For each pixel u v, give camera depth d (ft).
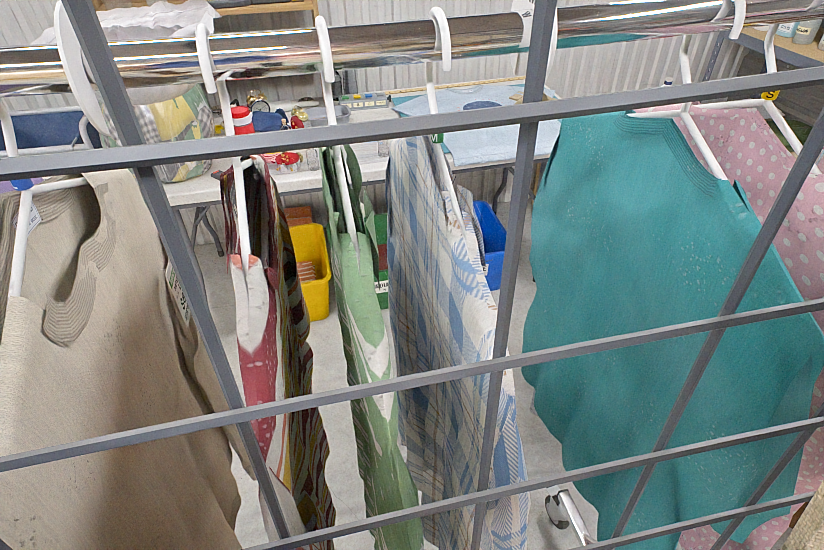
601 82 8.922
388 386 0.469
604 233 2.195
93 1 6.265
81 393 1.382
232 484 2.911
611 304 2.275
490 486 1.397
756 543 2.069
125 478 1.643
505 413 1.250
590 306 2.437
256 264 1.318
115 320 1.658
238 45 1.243
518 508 1.333
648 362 2.078
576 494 5.536
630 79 8.966
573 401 2.843
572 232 2.475
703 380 1.737
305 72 1.317
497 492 0.646
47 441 1.202
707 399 1.727
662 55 8.827
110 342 1.603
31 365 1.188
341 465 5.837
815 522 0.261
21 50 1.176
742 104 1.815
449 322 1.585
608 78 8.859
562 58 8.453
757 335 1.500
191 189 5.791
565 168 2.439
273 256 1.536
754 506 0.883
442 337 1.723
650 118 1.812
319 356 7.085
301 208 8.747
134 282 1.872
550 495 5.132
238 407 0.459
